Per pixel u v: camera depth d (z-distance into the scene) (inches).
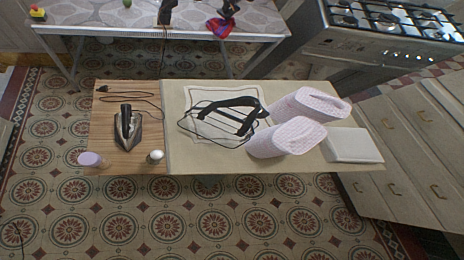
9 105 63.85
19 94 66.21
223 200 52.46
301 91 23.78
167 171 24.00
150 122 27.58
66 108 64.38
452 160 33.60
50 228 47.20
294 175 56.93
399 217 40.61
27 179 52.59
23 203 49.63
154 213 50.02
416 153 37.95
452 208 33.68
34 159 55.39
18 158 55.30
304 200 53.54
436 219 35.61
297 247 47.85
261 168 24.63
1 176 52.63
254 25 40.75
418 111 36.98
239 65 78.65
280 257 46.64
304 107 23.29
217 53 81.56
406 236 50.33
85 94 67.61
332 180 56.76
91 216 48.95
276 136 20.41
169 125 27.06
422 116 36.38
